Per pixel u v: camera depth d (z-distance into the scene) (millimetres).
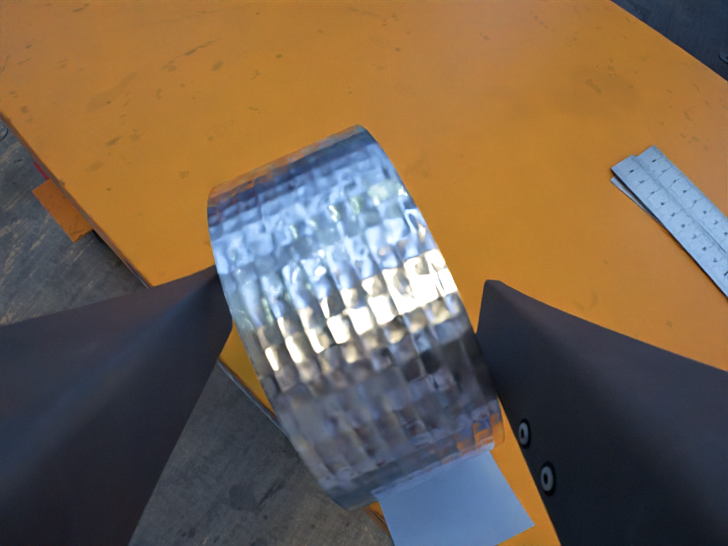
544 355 72
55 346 53
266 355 81
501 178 290
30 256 776
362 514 673
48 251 784
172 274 237
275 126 286
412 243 83
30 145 261
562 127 317
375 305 82
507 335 90
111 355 54
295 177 95
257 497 665
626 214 291
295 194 92
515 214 280
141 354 60
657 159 315
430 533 130
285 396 81
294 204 90
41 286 756
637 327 257
